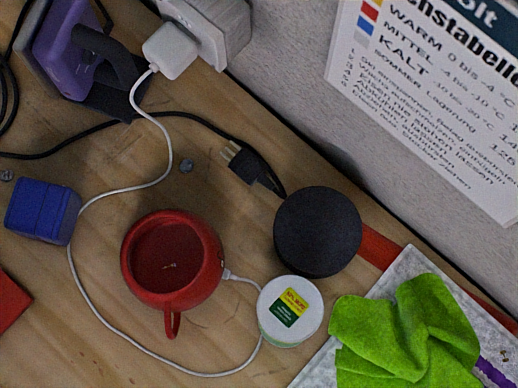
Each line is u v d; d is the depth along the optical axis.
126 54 0.899
